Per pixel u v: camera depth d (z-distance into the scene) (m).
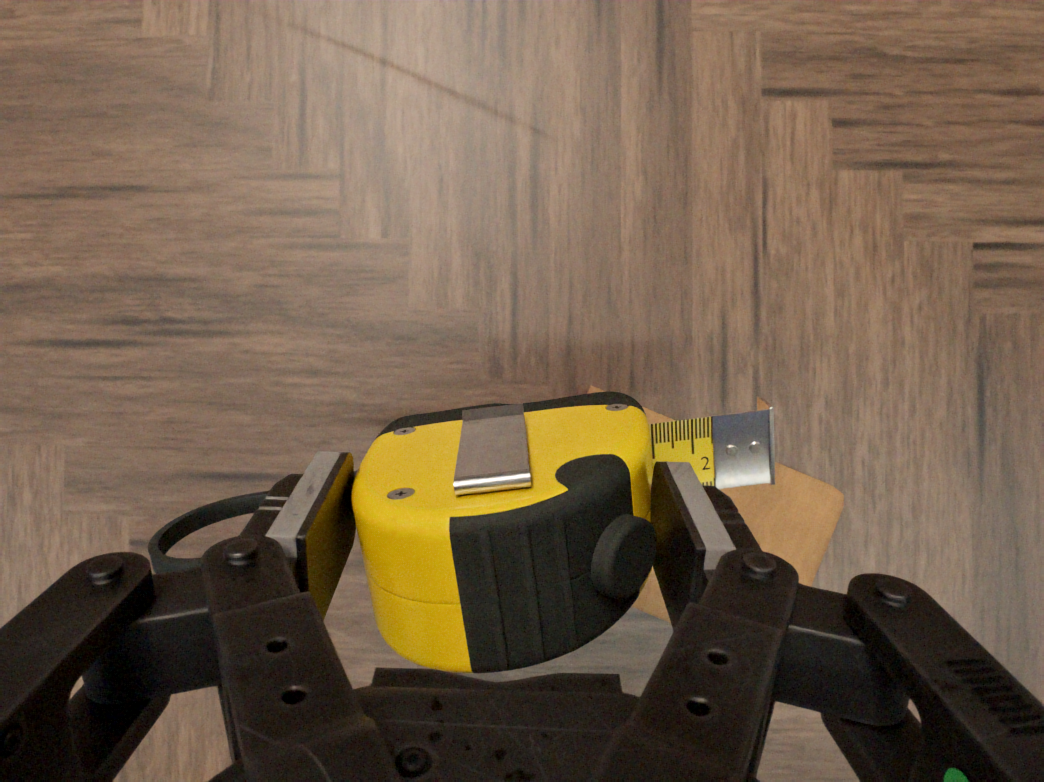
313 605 0.091
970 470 0.264
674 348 0.267
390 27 0.272
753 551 0.116
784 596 0.105
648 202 0.268
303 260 0.271
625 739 0.069
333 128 0.272
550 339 0.268
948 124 0.266
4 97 0.275
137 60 0.274
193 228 0.272
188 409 0.271
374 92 0.272
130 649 0.103
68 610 0.096
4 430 0.272
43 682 0.084
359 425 0.269
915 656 0.093
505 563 0.128
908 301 0.265
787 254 0.267
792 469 0.261
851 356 0.266
